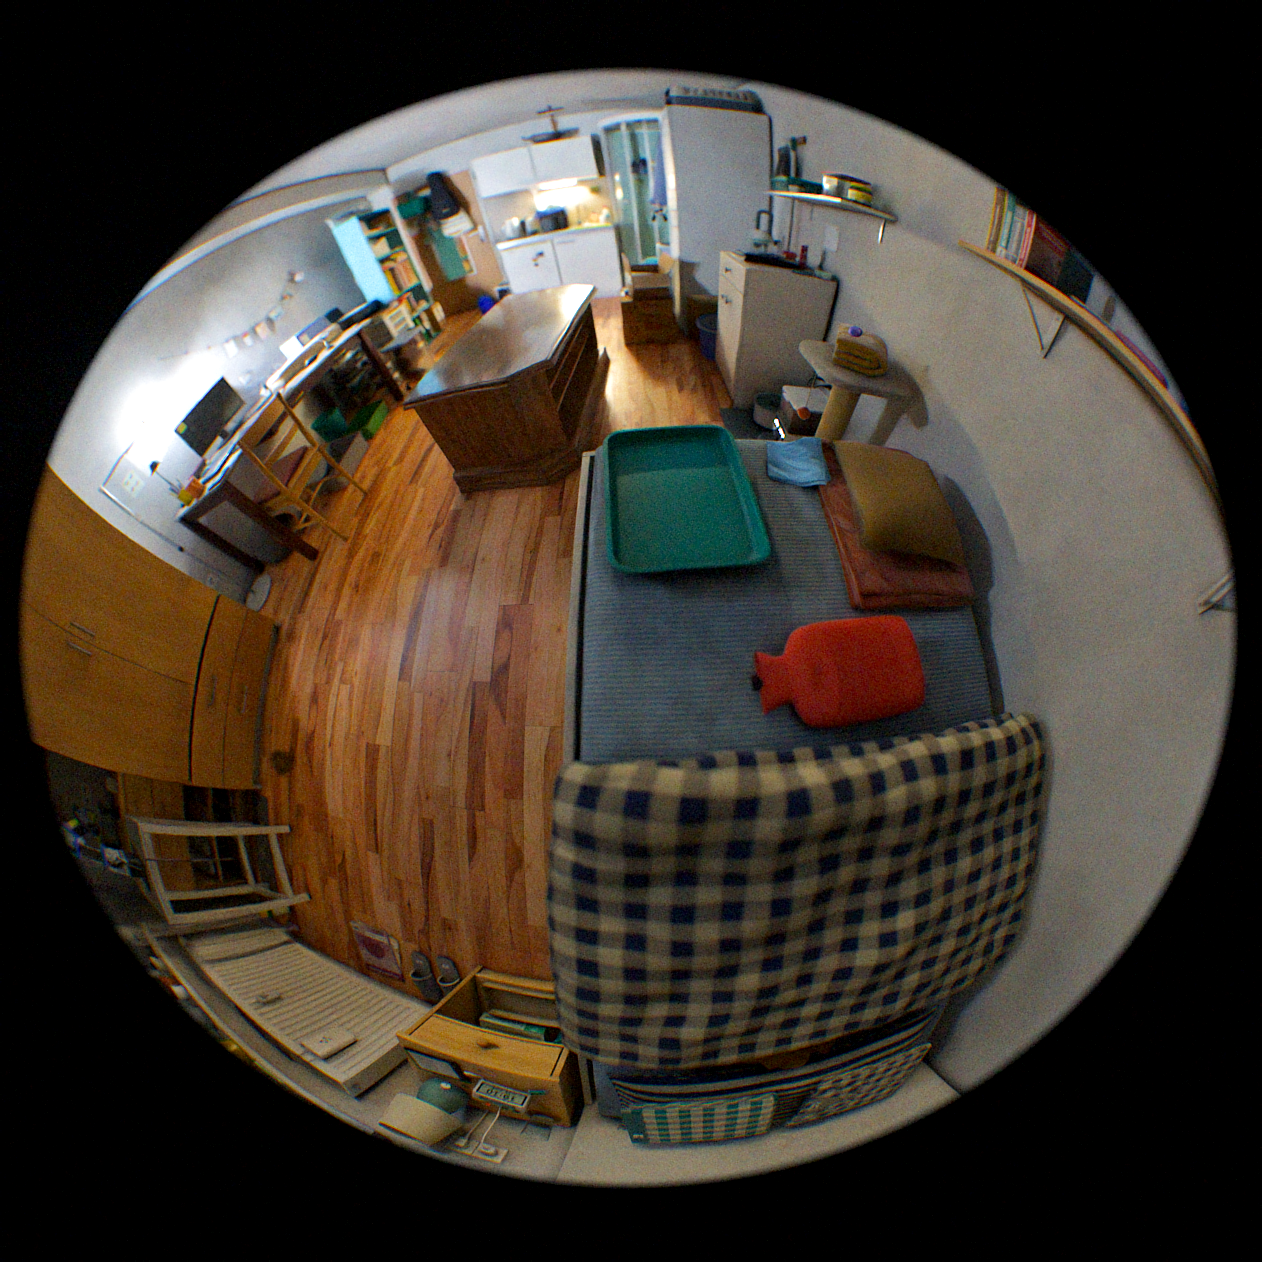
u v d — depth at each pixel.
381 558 1.406
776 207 0.784
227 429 0.999
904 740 0.502
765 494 0.751
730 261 0.915
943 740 0.419
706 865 0.397
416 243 1.605
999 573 0.567
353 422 1.786
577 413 1.460
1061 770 0.332
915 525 0.580
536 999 0.675
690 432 0.808
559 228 1.660
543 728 1.094
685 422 1.530
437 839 0.977
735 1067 0.286
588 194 1.404
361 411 1.836
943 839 0.366
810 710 0.537
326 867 0.926
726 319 1.245
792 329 1.060
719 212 0.923
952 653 0.584
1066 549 0.351
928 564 0.633
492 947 0.822
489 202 1.331
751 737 0.579
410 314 2.011
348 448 1.762
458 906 0.884
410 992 0.708
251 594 1.438
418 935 0.831
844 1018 0.251
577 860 0.423
